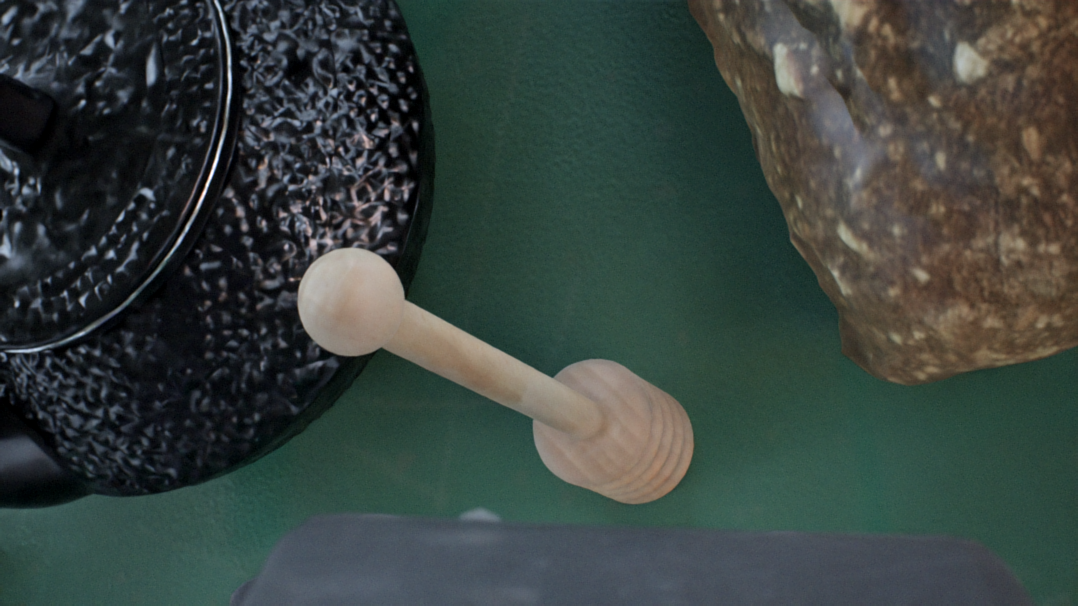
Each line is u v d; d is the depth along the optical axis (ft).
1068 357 0.813
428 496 0.948
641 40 0.961
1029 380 0.819
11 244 0.848
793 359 0.876
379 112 0.870
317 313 0.577
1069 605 0.783
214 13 0.831
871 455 0.846
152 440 0.873
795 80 0.704
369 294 0.576
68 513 1.056
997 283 0.685
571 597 0.185
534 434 0.838
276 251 0.841
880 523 0.835
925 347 0.731
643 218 0.933
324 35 0.871
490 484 0.933
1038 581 0.793
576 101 0.969
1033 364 0.820
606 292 0.932
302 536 0.204
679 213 0.925
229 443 0.877
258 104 0.843
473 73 1.004
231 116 0.835
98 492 0.920
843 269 0.728
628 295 0.926
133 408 0.862
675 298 0.913
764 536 0.209
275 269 0.842
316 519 0.211
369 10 0.899
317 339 0.586
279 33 0.859
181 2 0.839
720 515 0.873
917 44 0.657
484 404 0.947
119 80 0.841
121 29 0.852
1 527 1.079
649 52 0.957
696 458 0.886
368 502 0.963
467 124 0.997
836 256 0.730
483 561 0.196
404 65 0.895
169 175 0.812
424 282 0.983
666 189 0.931
